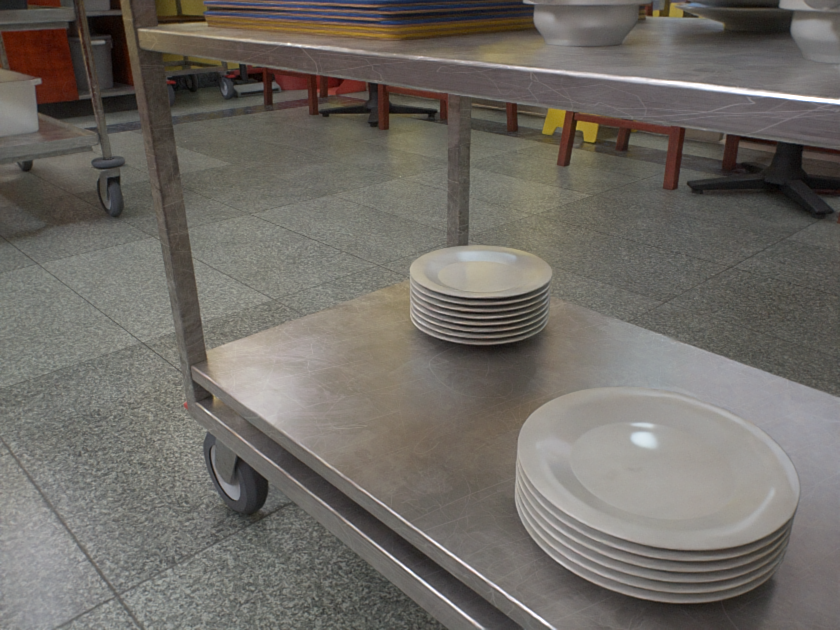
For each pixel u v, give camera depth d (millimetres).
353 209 2230
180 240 796
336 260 1833
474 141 3122
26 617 817
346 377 825
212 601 836
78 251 1907
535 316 889
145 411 1203
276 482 767
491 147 3012
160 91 732
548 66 380
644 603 526
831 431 721
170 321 1516
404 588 636
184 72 4018
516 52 449
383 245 1932
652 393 663
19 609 828
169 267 807
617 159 2802
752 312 1535
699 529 505
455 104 1028
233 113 3803
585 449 604
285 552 906
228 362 859
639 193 2368
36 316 1543
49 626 806
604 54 434
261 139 3194
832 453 688
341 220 2131
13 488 1024
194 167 2735
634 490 555
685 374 826
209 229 2064
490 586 545
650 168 2669
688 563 497
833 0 353
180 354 860
